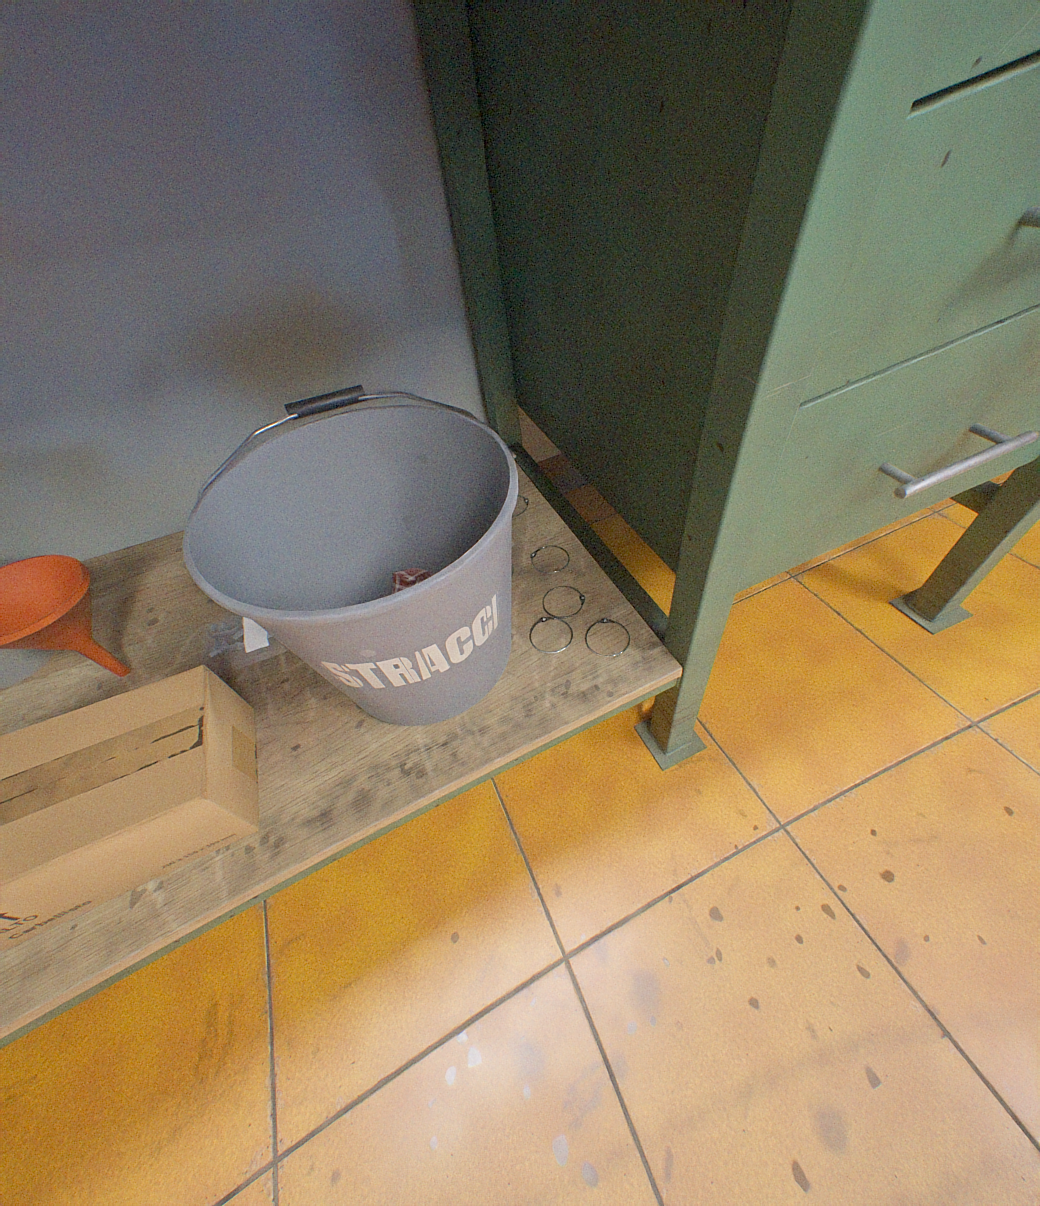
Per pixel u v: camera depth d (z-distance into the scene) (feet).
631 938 2.158
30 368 2.299
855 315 1.248
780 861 2.285
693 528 1.549
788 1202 1.748
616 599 2.238
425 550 2.229
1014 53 1.005
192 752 1.603
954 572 2.736
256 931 2.322
